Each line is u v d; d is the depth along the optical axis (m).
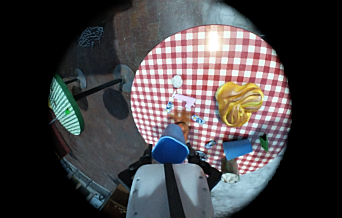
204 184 0.123
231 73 0.306
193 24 1.074
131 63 1.575
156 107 0.470
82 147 4.547
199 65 0.328
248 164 0.444
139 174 0.141
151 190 0.115
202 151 0.502
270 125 0.331
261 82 0.286
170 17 1.110
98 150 3.828
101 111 2.467
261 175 1.731
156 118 0.502
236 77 0.306
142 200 0.103
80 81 2.171
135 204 0.099
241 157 0.439
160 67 0.376
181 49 0.323
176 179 0.129
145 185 0.122
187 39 0.303
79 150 5.071
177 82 0.346
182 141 0.207
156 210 0.092
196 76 0.348
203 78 0.343
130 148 2.802
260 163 0.418
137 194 0.111
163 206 0.096
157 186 0.120
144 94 0.458
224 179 0.426
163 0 1.030
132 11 1.193
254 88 0.276
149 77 0.410
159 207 0.095
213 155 0.490
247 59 0.273
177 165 0.157
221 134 0.420
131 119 2.200
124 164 3.517
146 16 1.180
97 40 1.570
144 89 0.446
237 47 0.268
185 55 0.328
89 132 3.342
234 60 0.287
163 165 0.158
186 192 0.111
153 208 0.094
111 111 2.318
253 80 0.292
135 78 0.435
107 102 2.219
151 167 0.154
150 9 1.124
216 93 0.342
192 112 0.419
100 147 3.593
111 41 1.501
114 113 2.313
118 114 2.276
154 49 0.351
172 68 0.363
